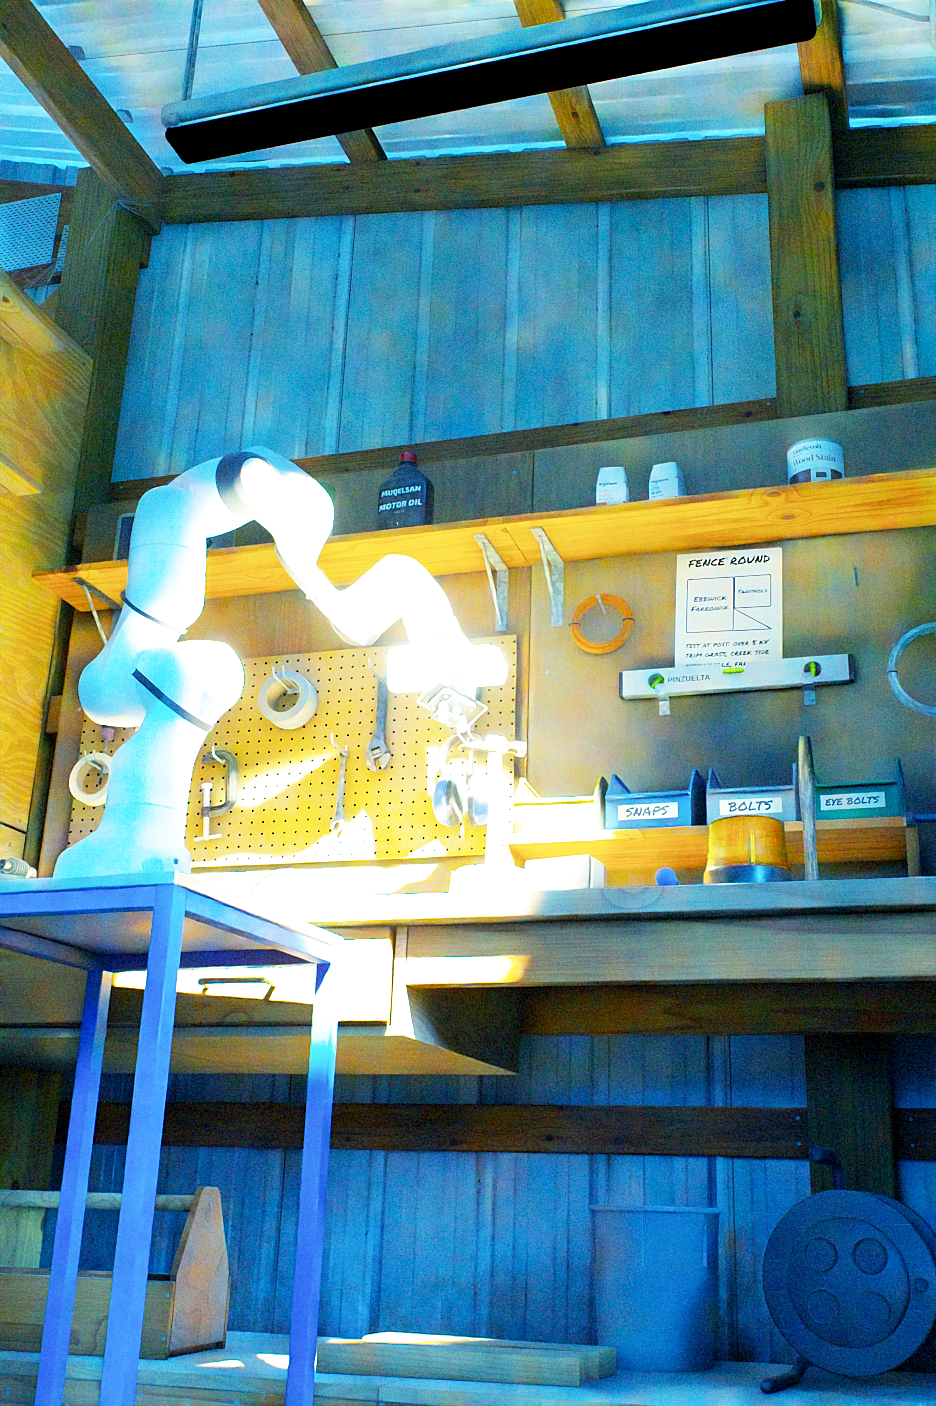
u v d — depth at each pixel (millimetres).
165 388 3733
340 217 3755
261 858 2947
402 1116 2860
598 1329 2300
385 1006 2083
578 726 2861
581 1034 2632
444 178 3635
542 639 2949
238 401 3644
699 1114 2693
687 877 2694
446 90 2585
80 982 2243
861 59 3175
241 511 2135
